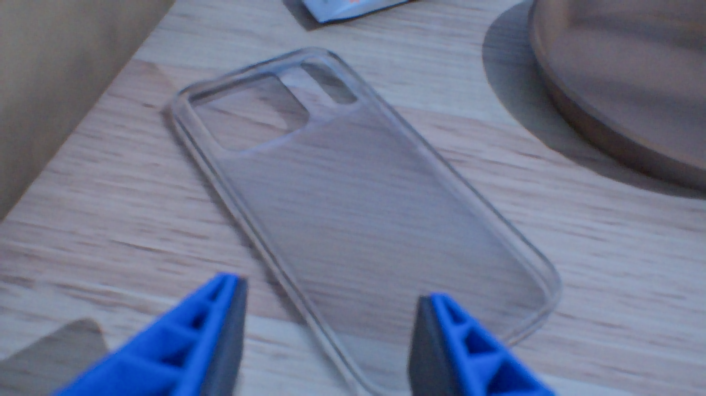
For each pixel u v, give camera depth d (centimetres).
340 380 17.1
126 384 7.2
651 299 19.7
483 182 22.7
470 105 25.6
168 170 21.9
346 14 28.0
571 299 19.5
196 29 27.8
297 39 27.8
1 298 18.0
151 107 24.0
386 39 28.3
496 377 8.4
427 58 27.6
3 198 19.6
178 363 8.1
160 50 26.5
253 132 23.5
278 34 28.0
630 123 24.6
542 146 24.2
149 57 26.1
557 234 21.2
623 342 18.6
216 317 8.5
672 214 22.3
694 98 26.1
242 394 16.6
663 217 22.2
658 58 27.9
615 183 23.1
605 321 19.0
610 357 18.2
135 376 7.1
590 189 22.8
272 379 17.0
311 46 27.5
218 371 7.5
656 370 18.0
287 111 24.5
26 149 20.2
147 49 26.5
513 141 24.3
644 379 17.8
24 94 19.5
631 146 22.0
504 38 29.1
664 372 18.0
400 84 26.2
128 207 20.6
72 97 22.2
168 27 27.7
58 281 18.5
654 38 29.0
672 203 22.7
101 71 23.8
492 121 25.0
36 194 20.7
